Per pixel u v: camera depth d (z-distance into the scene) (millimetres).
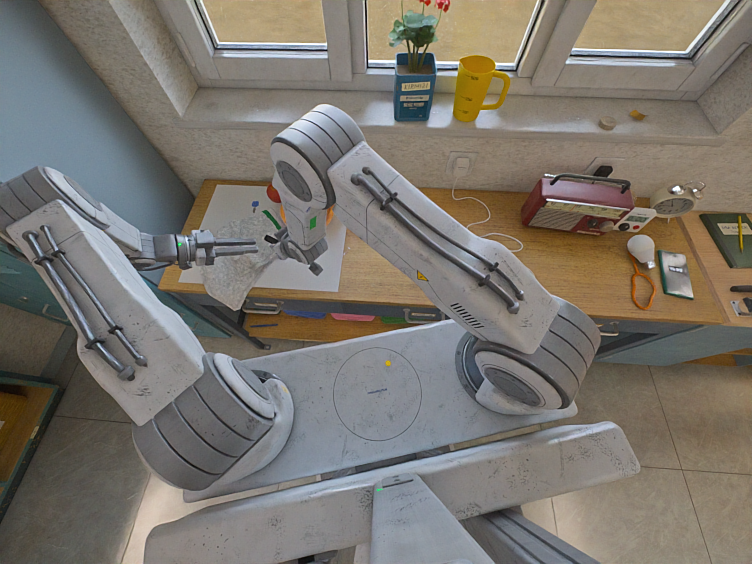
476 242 306
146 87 794
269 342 1617
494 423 401
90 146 757
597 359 1409
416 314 935
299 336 1402
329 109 314
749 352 1271
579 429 331
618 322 870
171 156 1004
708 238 986
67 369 1573
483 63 759
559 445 319
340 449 391
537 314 300
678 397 1450
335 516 296
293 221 495
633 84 809
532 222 910
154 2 743
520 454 316
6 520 1285
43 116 650
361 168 310
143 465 1370
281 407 365
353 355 446
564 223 891
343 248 926
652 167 899
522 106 858
